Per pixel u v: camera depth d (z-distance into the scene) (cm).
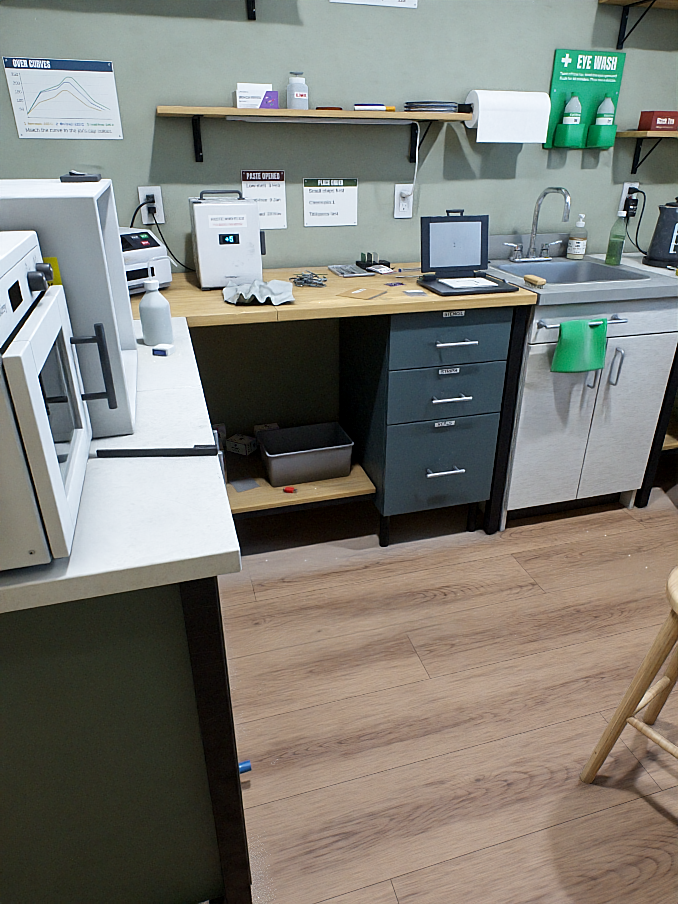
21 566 61.8
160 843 93.2
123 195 200.5
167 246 202.2
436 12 203.9
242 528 231.9
